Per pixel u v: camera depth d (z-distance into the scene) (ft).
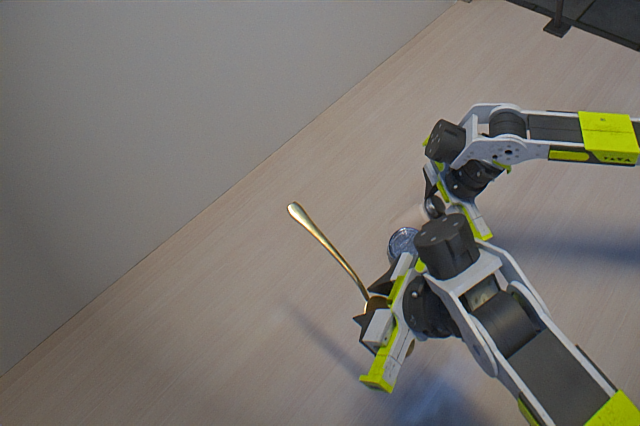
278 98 3.781
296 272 3.190
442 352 2.792
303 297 3.064
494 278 1.866
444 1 5.212
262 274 3.186
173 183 3.284
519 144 2.404
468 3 5.390
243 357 2.799
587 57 4.644
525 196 3.546
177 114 3.137
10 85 2.336
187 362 2.784
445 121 2.596
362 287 2.149
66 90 2.553
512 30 4.996
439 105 4.246
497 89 4.365
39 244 2.695
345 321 2.945
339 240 3.349
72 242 2.842
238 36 3.301
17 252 2.622
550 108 4.174
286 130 3.970
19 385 2.791
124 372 2.763
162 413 2.612
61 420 2.654
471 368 2.720
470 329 1.522
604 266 3.134
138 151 3.004
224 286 3.129
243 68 3.424
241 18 3.272
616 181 3.611
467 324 1.529
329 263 3.228
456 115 4.151
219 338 2.883
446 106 4.234
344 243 3.331
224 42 3.232
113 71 2.724
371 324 1.928
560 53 4.701
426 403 2.595
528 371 1.426
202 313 2.998
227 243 3.360
